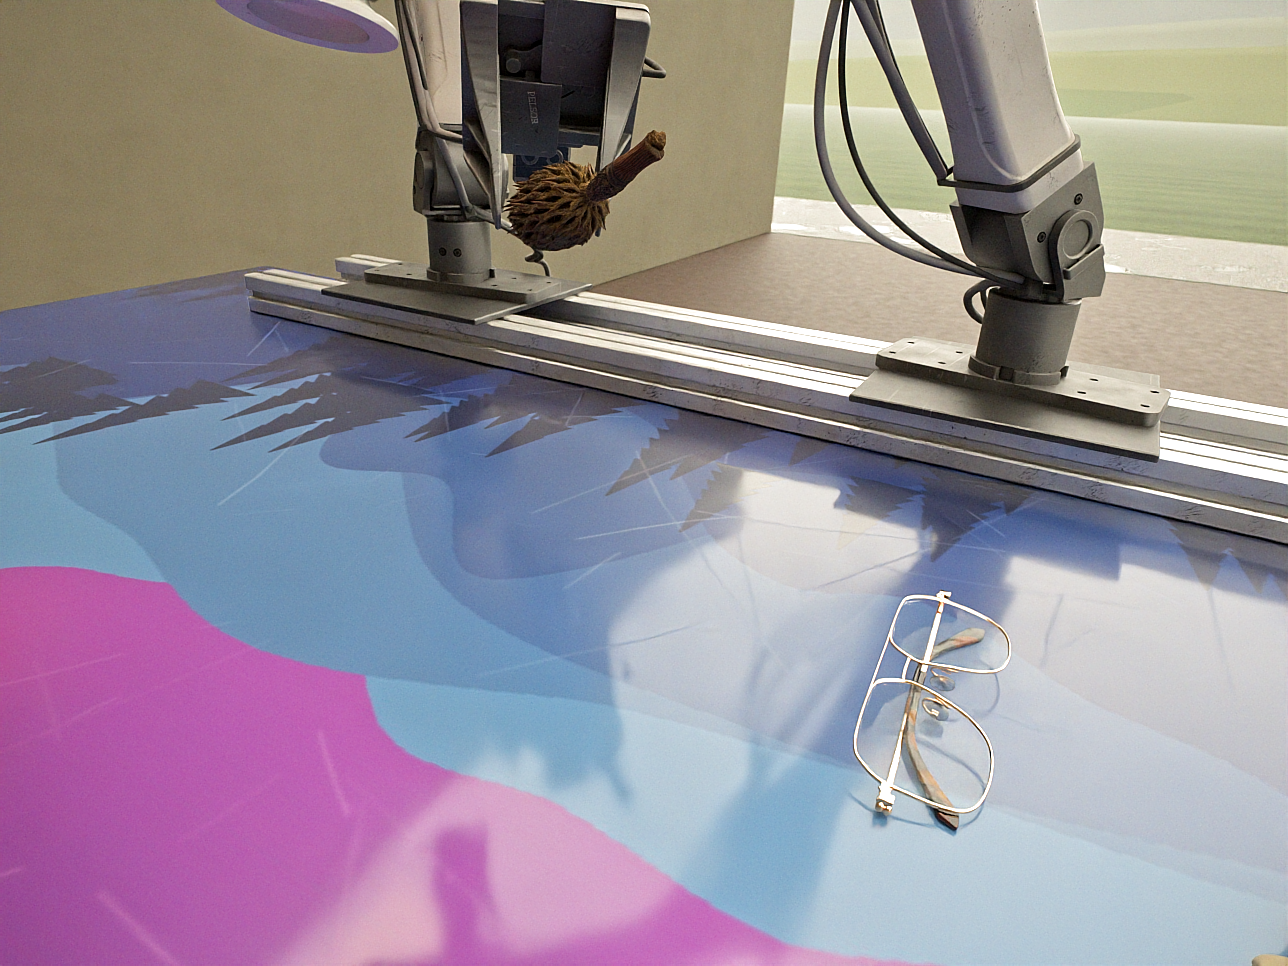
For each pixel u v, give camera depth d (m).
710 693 0.367
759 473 0.582
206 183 2.730
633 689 0.367
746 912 0.269
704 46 5.376
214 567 0.445
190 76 2.603
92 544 0.461
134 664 0.370
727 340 0.789
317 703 0.351
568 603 0.427
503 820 0.299
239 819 0.295
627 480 0.563
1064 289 0.561
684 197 5.639
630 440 0.627
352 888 0.272
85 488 0.522
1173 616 0.437
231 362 0.760
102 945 0.251
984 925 0.268
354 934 0.257
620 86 0.496
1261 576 0.478
